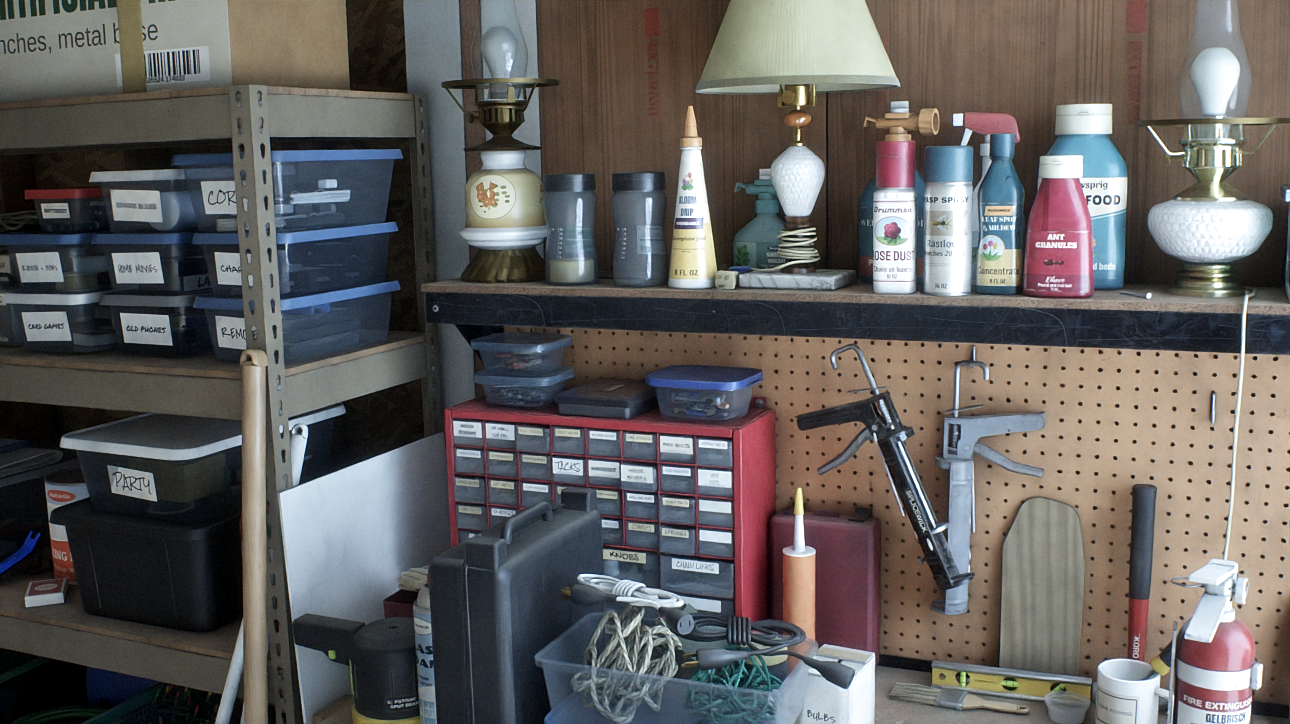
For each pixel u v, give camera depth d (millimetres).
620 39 2077
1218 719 1311
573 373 2139
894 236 1710
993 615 1913
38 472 2518
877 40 1747
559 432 1976
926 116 1797
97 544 2125
